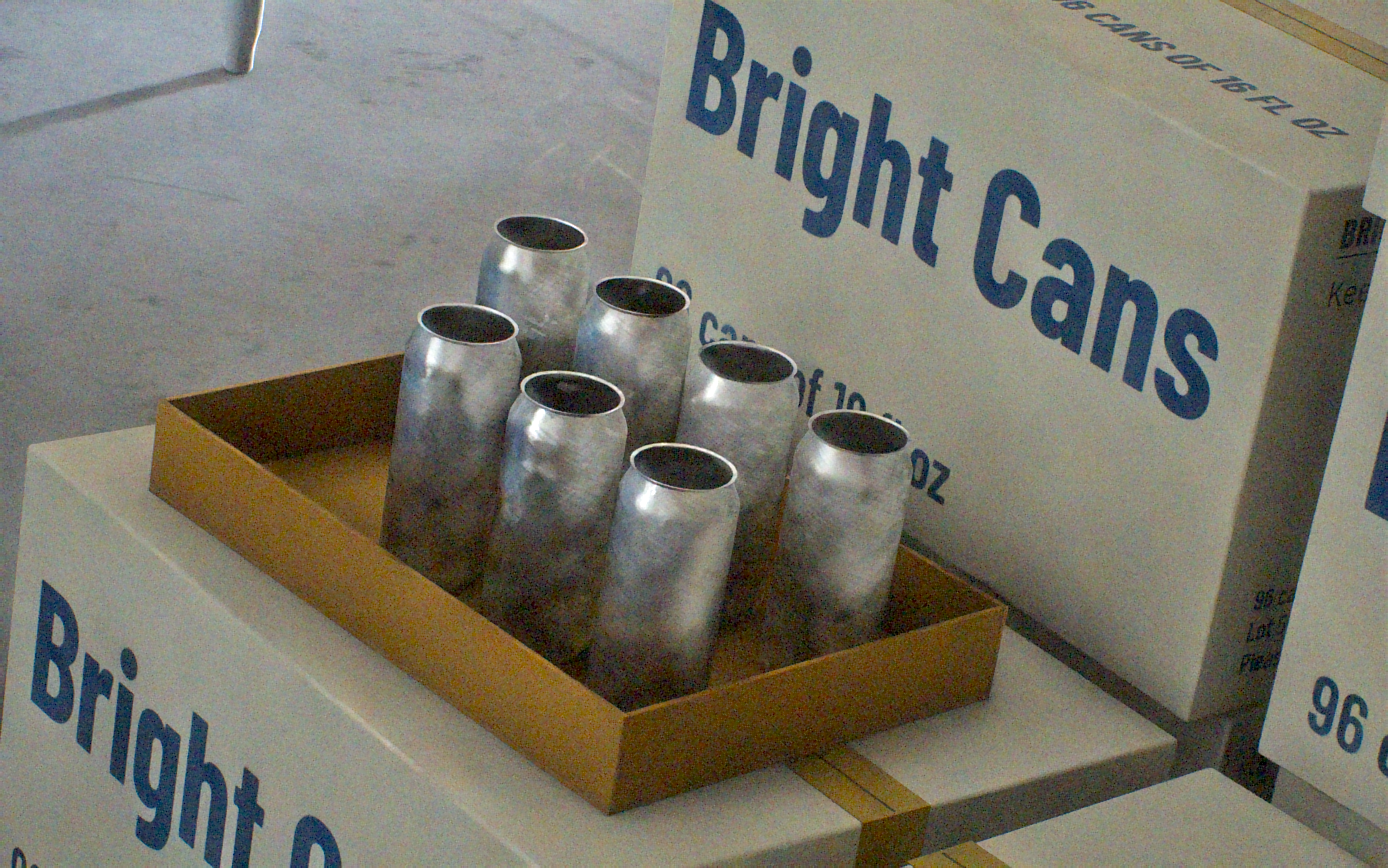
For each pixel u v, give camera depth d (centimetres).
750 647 227.3
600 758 207.4
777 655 221.4
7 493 333.6
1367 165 219.9
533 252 235.7
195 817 228.5
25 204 392.1
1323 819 225.7
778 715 214.2
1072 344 230.9
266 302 379.1
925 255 240.3
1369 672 218.3
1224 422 221.9
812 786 214.3
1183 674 227.2
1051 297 231.8
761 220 252.5
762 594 229.6
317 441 241.9
